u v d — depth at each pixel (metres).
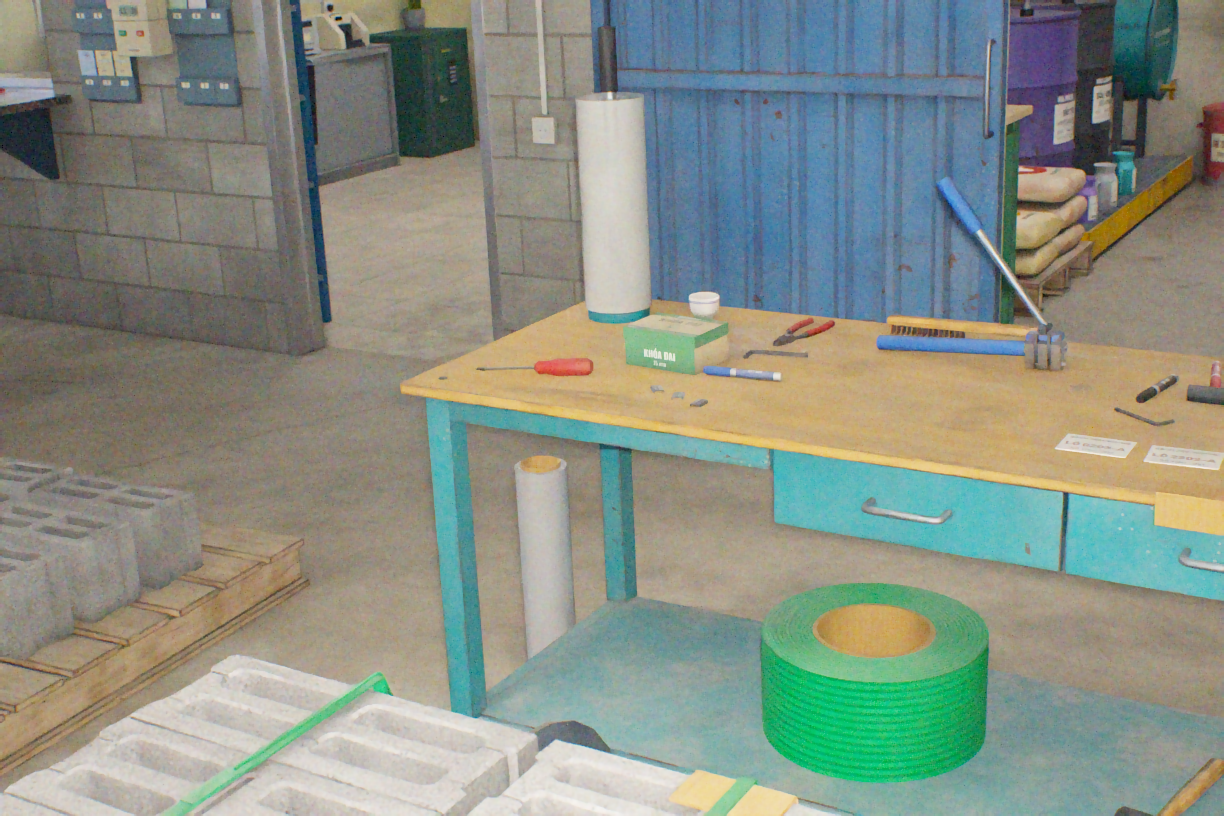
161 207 6.278
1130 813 2.521
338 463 4.951
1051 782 2.721
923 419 2.519
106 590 3.651
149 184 6.275
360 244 8.014
